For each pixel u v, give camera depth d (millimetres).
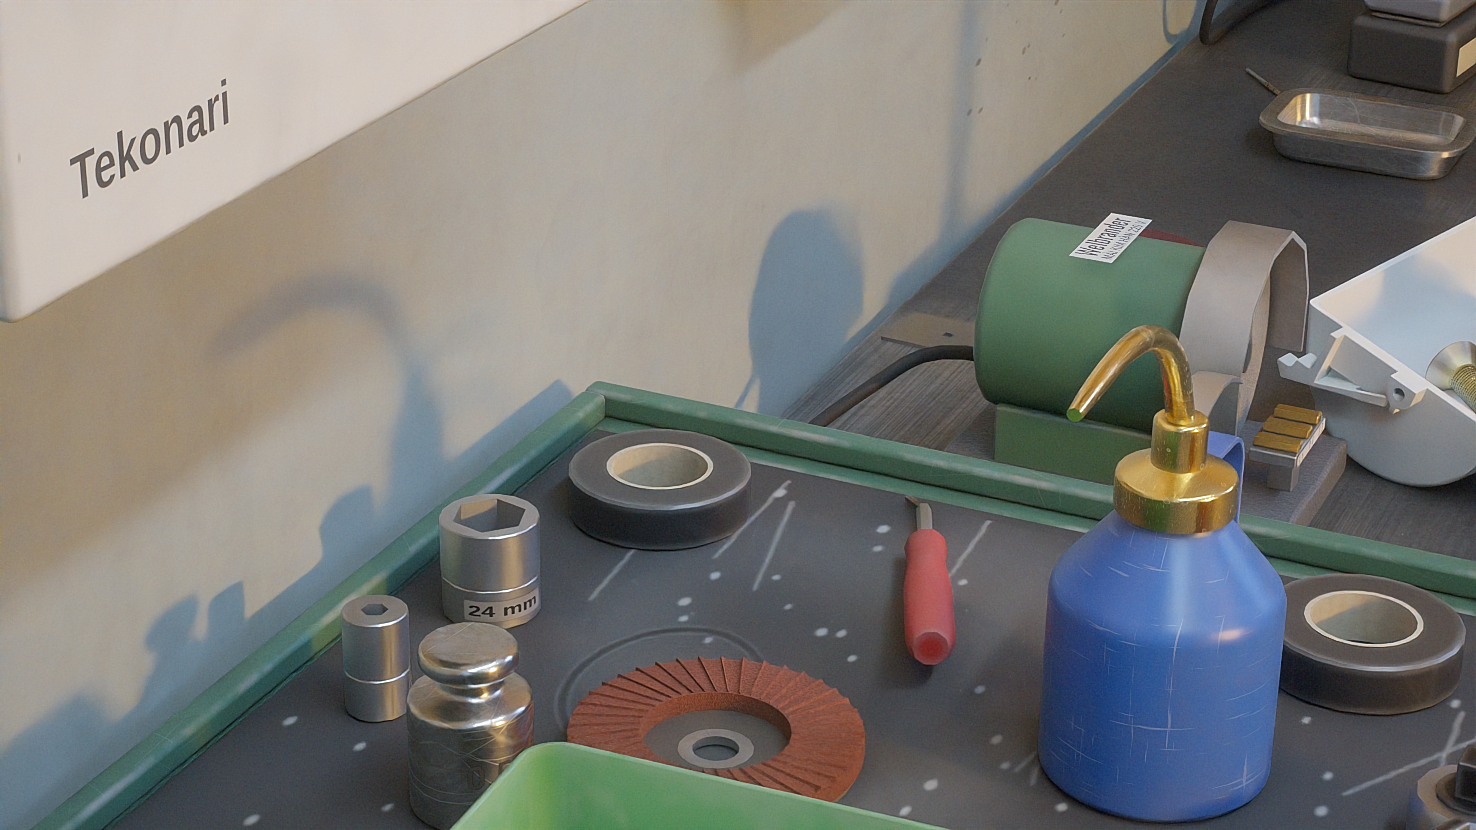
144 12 749
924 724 1033
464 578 1082
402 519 1175
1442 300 1535
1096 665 961
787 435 1223
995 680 1062
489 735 951
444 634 963
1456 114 1861
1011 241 1372
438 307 1170
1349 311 1467
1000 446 1394
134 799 977
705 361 1423
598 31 1252
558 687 1053
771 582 1127
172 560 1029
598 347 1311
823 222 1529
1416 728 1035
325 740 1018
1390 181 1820
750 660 1072
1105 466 1374
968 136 1711
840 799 988
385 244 1122
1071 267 1356
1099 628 956
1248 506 1358
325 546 1124
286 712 1035
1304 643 1049
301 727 1026
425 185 1142
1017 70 1770
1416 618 1066
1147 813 973
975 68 1700
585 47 1244
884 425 1489
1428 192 1803
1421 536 1386
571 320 1281
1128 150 1865
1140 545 957
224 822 971
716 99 1377
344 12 836
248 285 1040
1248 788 982
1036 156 1835
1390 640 1084
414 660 1069
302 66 821
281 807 979
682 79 1338
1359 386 1427
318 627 1068
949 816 980
